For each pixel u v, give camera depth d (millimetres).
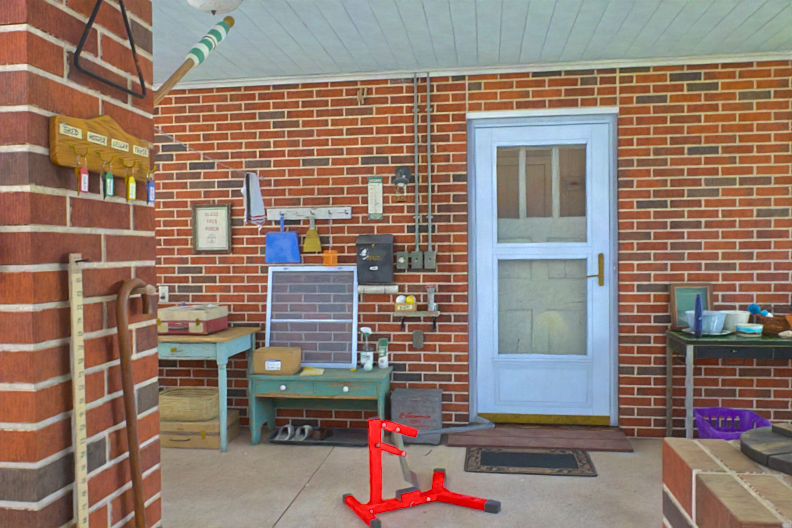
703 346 3696
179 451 4036
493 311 4350
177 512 3085
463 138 4326
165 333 4136
